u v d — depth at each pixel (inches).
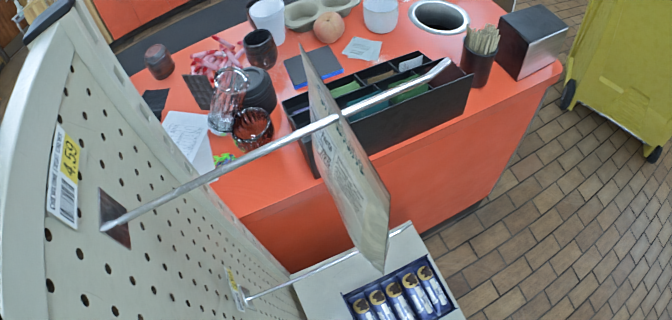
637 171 56.48
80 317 4.05
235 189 25.50
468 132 31.50
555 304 45.99
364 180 7.64
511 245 53.46
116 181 7.93
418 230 50.91
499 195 58.91
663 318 36.35
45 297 3.29
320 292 30.08
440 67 7.86
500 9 35.42
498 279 50.58
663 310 37.38
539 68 29.21
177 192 7.25
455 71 24.24
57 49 5.93
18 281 2.78
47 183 4.65
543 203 56.73
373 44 32.53
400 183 33.53
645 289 41.79
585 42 60.76
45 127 4.94
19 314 2.47
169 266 9.18
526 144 64.12
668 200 50.54
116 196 7.62
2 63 129.13
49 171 4.83
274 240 31.59
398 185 33.70
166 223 10.47
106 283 5.48
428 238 56.28
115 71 9.27
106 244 6.19
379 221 7.57
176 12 105.00
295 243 34.24
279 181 25.55
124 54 96.89
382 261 10.20
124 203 7.95
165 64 32.39
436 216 49.34
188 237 12.04
